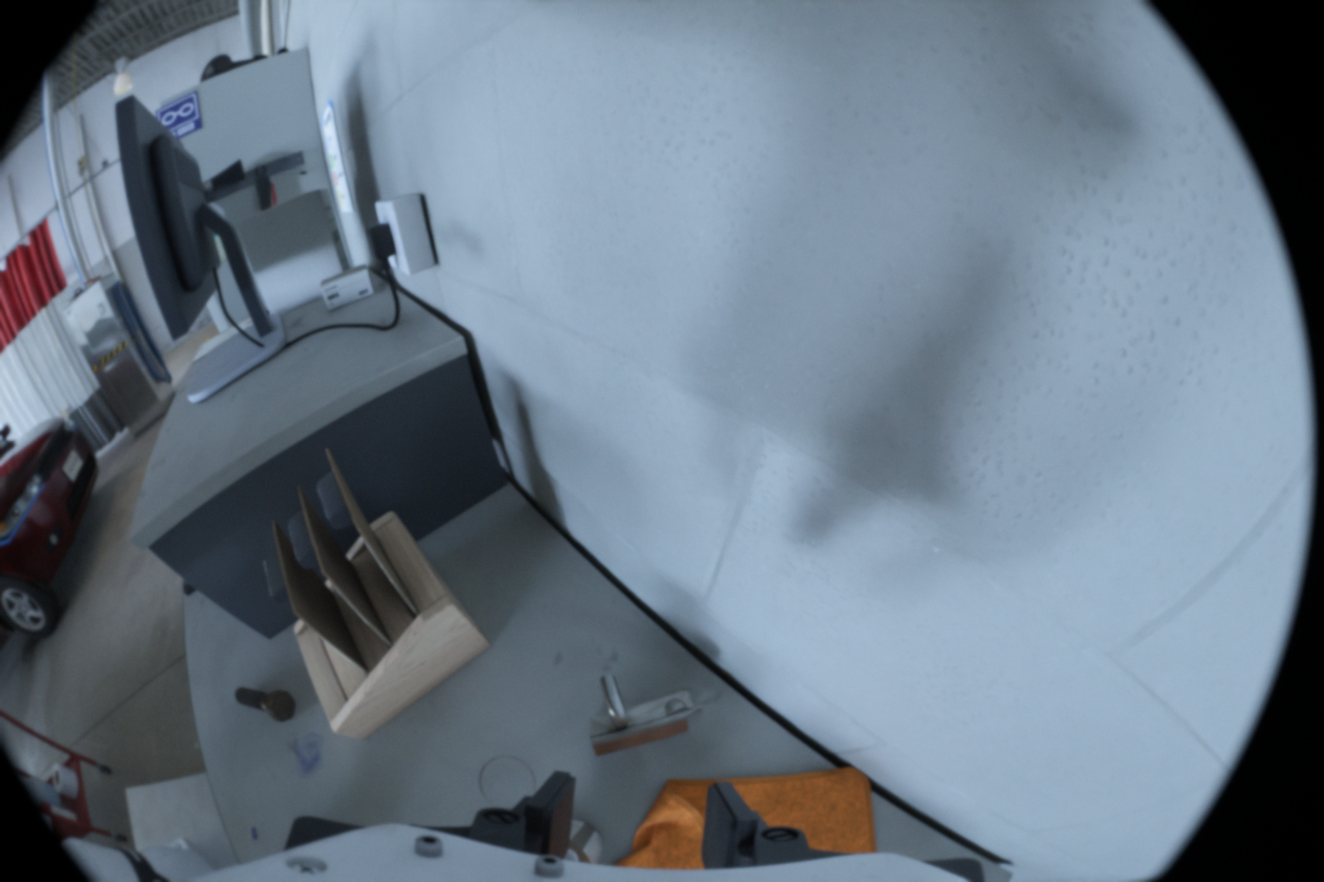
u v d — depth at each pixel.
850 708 0.222
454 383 0.400
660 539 0.305
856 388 0.127
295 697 0.294
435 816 0.232
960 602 0.124
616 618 0.399
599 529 0.397
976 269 0.076
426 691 0.322
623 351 0.221
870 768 0.239
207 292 0.349
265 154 0.551
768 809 0.240
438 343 0.371
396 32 0.195
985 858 0.142
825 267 0.113
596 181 0.164
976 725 0.132
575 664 0.361
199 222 0.265
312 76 0.498
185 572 0.229
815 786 0.250
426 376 0.371
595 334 0.231
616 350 0.226
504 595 0.418
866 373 0.121
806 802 0.239
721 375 0.175
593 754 0.293
